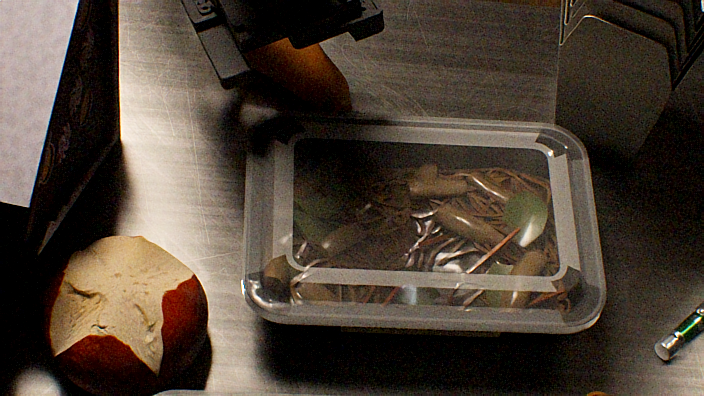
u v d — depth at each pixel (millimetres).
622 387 938
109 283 878
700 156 1060
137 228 980
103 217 983
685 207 1031
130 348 860
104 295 874
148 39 1083
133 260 890
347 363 931
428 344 945
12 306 935
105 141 1004
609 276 989
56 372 909
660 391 938
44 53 843
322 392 917
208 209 994
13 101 840
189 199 998
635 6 914
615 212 1023
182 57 1075
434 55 1097
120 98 1046
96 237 973
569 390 933
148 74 1062
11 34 845
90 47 913
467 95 1076
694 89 1100
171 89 1055
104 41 950
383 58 1091
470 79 1086
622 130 1015
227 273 965
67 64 871
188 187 1004
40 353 916
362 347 940
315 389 918
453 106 1068
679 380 944
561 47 976
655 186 1040
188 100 1051
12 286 944
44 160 852
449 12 1125
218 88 1060
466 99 1074
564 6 966
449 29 1115
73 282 878
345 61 1086
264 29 916
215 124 1039
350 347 939
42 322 885
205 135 1033
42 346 920
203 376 917
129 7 1101
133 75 1060
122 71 1062
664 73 946
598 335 960
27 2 848
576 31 952
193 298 888
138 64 1067
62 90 871
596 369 944
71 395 901
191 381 914
